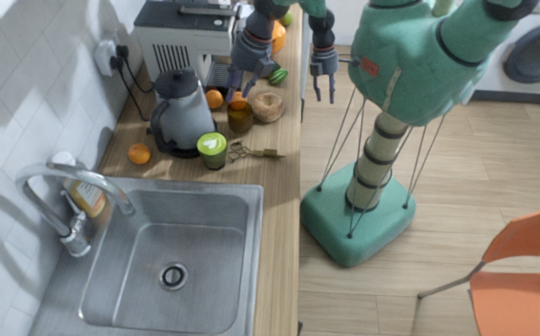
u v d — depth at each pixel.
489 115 2.496
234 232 1.130
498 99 2.556
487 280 1.331
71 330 0.789
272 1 0.683
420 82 0.990
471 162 2.245
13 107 0.707
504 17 0.821
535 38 2.099
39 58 0.774
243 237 1.120
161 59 1.130
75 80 0.917
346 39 2.891
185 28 1.037
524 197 2.099
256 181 1.041
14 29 0.696
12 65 0.697
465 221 1.997
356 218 1.789
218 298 1.009
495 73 2.373
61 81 0.858
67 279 0.856
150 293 1.012
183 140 1.036
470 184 2.146
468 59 0.937
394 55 1.022
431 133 2.381
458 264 1.847
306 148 2.280
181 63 1.137
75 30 0.902
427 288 1.770
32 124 0.765
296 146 1.122
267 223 0.962
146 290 1.016
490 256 1.248
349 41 2.904
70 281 0.854
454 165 2.228
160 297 1.006
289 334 0.800
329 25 1.010
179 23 1.036
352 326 1.658
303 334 1.633
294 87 1.281
